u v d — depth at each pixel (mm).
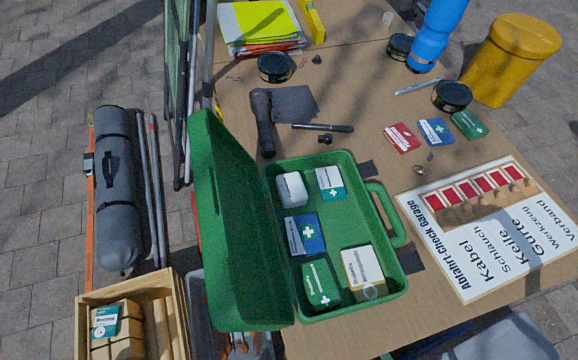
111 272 1195
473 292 481
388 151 635
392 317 461
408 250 521
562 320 1210
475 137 651
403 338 447
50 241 1245
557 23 2445
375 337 445
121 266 1133
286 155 612
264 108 630
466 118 672
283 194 523
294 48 783
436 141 640
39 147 1485
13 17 2021
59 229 1273
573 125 1819
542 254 524
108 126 1420
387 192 581
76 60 1837
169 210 1352
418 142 633
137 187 1403
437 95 699
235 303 262
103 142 1374
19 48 1861
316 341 437
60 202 1338
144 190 1397
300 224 512
